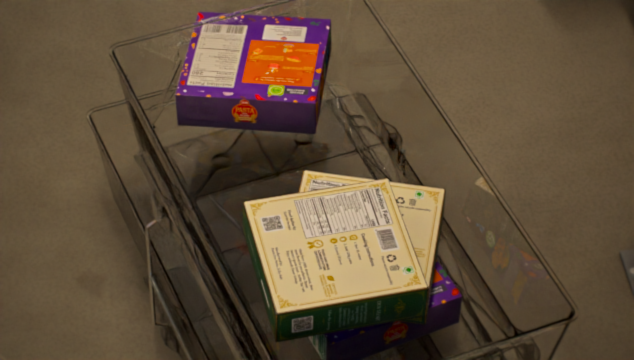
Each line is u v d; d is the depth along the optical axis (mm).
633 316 1892
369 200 1587
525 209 1994
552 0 2236
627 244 1961
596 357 1854
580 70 2149
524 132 2076
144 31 2184
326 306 1505
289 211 1576
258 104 1678
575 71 2148
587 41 2185
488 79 2136
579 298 1908
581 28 2201
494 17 2212
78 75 2129
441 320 1620
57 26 2188
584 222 1982
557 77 2140
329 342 1571
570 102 2112
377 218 1572
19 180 2011
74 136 2060
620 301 1906
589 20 2211
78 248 1944
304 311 1503
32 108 2090
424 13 2215
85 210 1982
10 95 2104
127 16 2202
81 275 1918
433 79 2135
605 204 2001
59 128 2068
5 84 2117
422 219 1622
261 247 1547
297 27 1755
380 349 1608
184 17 2203
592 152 2056
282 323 1507
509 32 2194
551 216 1987
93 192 2001
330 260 1538
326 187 1647
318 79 1695
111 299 1896
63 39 2172
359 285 1520
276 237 1555
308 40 1740
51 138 2057
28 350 1848
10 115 2082
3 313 1881
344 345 1579
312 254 1542
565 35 2192
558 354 1856
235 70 1707
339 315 1517
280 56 1722
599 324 1884
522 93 2121
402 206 1633
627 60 2163
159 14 2206
